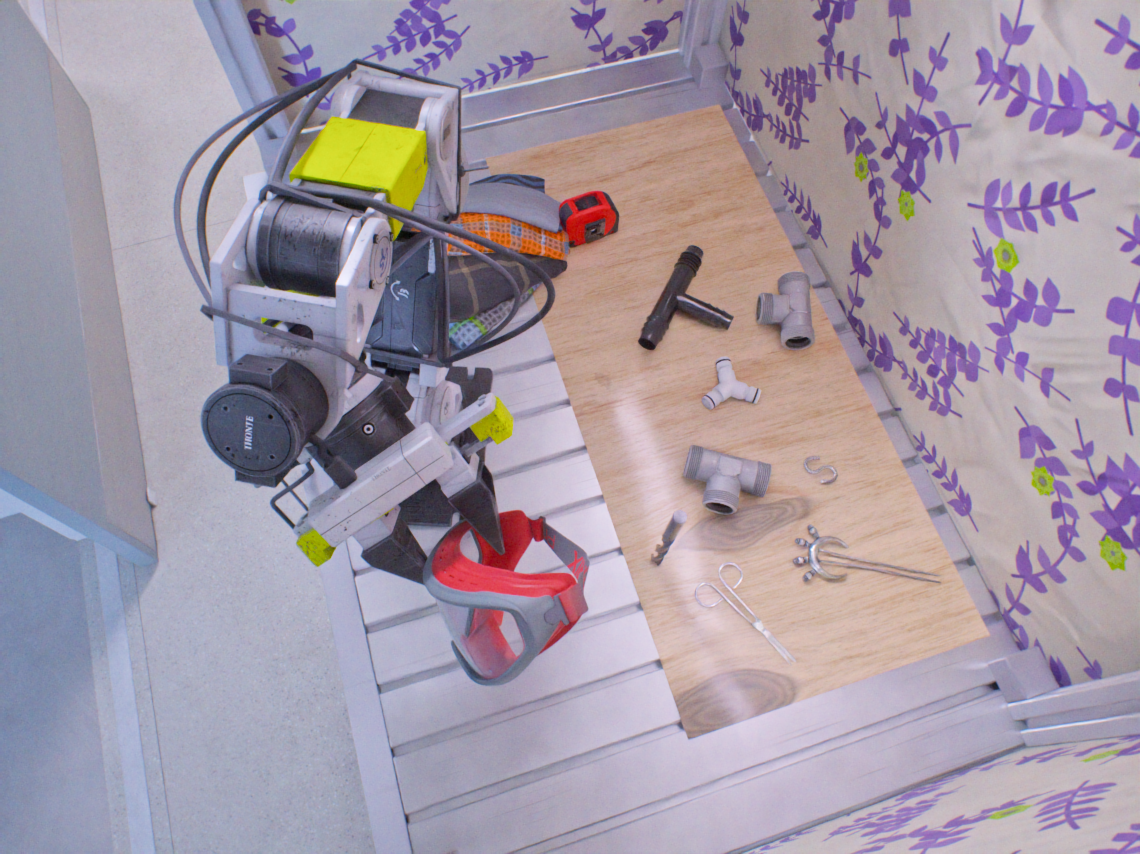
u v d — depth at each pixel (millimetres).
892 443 899
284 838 1504
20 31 1846
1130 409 601
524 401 910
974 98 667
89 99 2207
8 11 1810
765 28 964
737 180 1041
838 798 754
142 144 2149
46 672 1611
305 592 1686
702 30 1065
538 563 836
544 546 843
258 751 1562
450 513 846
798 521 860
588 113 1082
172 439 1816
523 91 1095
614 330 948
